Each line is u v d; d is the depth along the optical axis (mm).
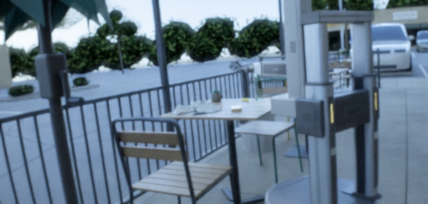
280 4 5130
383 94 6515
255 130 2595
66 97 905
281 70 1857
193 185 1594
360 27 1598
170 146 2749
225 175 1744
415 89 6756
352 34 1642
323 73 1417
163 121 1384
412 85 7381
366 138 1655
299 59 1499
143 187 1629
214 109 2037
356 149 1713
